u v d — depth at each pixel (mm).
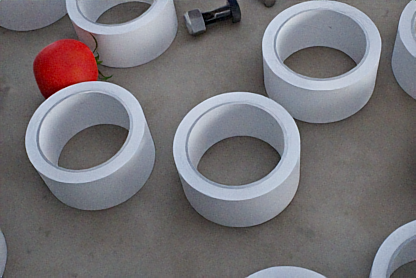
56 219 541
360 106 560
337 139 552
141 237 524
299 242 506
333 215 515
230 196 479
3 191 562
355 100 545
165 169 555
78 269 515
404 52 540
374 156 539
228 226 520
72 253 523
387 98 568
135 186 539
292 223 515
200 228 522
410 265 487
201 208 513
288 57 605
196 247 514
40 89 569
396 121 555
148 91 602
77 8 601
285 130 504
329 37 594
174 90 599
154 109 590
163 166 557
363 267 490
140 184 544
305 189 530
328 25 581
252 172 544
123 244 522
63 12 661
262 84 592
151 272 507
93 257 519
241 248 509
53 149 561
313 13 569
